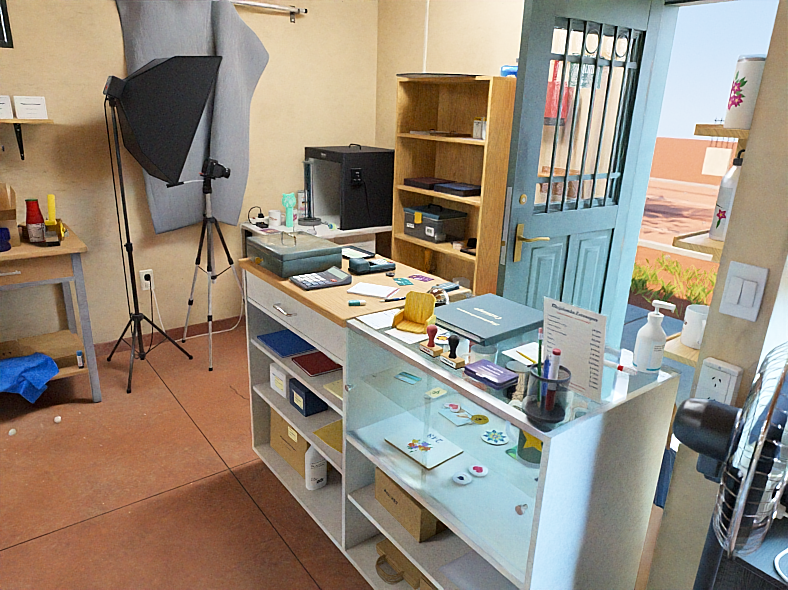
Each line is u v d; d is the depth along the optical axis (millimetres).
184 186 3482
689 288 5063
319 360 2113
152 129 2865
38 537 2078
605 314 2876
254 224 3782
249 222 3820
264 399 2316
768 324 1169
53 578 1902
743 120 1242
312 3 3729
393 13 3902
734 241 1195
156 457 2557
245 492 2349
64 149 3118
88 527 2131
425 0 3632
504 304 1742
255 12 3527
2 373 2752
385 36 4011
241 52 3467
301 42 3758
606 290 2820
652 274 5438
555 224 2449
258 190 3863
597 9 2225
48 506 2232
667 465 1597
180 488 2360
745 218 1170
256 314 2311
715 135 1253
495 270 3281
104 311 3478
